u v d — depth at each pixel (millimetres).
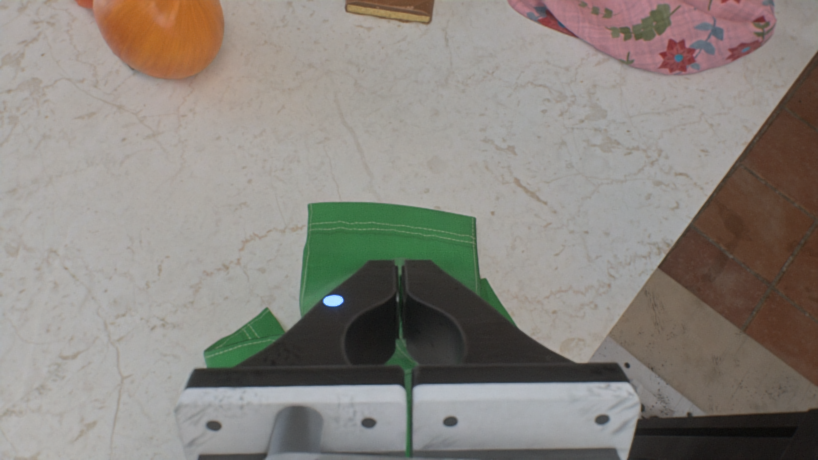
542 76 426
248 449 111
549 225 387
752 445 352
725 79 435
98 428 329
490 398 107
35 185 374
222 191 381
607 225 390
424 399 106
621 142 412
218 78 409
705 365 648
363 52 424
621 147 411
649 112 422
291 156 392
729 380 644
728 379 644
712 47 416
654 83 430
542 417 109
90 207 372
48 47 408
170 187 380
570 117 416
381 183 390
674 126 419
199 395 107
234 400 106
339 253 369
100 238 366
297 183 386
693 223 1229
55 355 341
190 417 107
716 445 386
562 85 425
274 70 414
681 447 425
